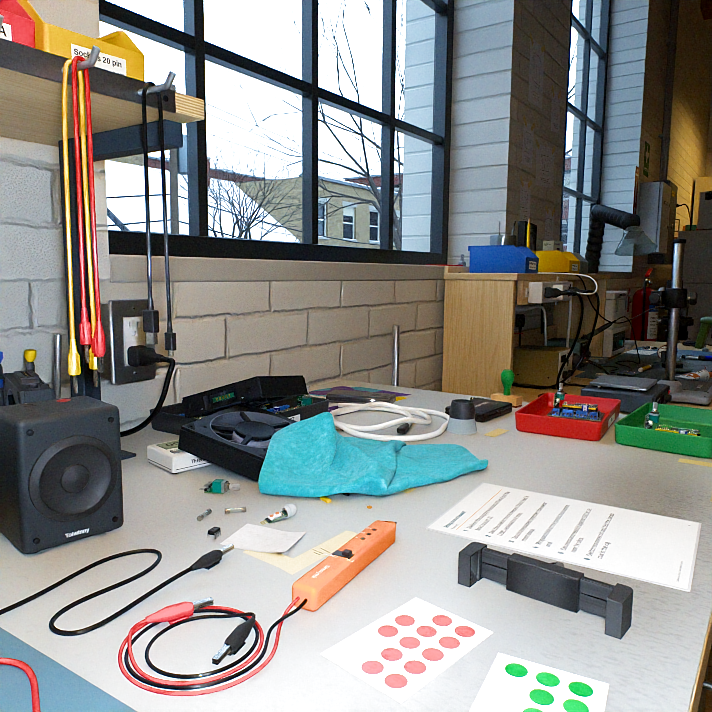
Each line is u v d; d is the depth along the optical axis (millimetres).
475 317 1659
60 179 750
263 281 1154
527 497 638
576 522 575
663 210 3829
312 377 1294
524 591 442
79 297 753
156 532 547
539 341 2343
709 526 570
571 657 373
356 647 380
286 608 424
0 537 534
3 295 771
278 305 1190
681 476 711
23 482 487
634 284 3923
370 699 334
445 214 2186
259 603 431
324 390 1213
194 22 1246
